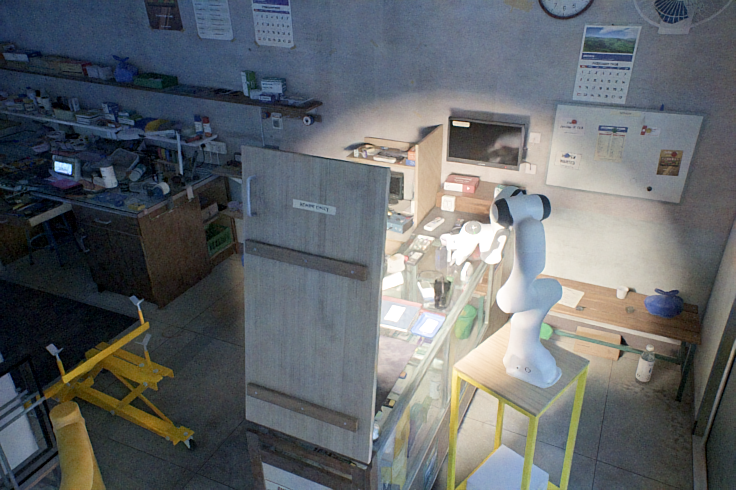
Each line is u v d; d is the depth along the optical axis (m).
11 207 4.150
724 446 2.644
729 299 2.926
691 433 3.236
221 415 3.366
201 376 3.657
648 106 3.196
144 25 4.377
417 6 3.468
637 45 3.093
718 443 2.767
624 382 3.581
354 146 4.078
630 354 3.808
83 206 4.076
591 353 3.792
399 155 3.774
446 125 3.720
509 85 3.446
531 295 2.140
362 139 4.025
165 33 4.329
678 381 3.593
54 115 4.943
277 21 3.897
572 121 3.351
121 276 4.272
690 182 3.281
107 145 5.042
